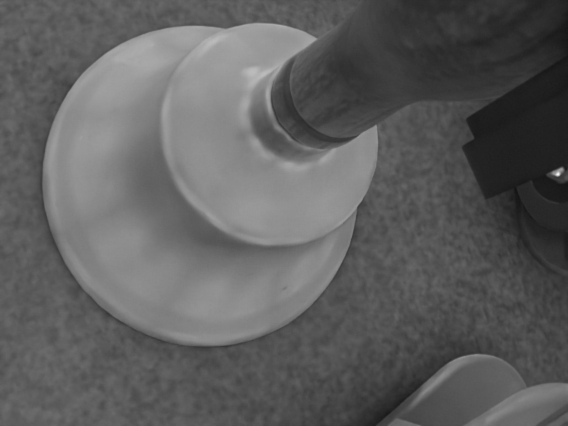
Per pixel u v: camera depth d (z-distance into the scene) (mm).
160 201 146
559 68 50
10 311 172
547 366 220
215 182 134
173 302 172
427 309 208
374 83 96
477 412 201
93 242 169
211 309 174
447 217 214
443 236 213
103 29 187
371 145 146
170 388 182
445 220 214
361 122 110
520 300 220
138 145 149
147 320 175
